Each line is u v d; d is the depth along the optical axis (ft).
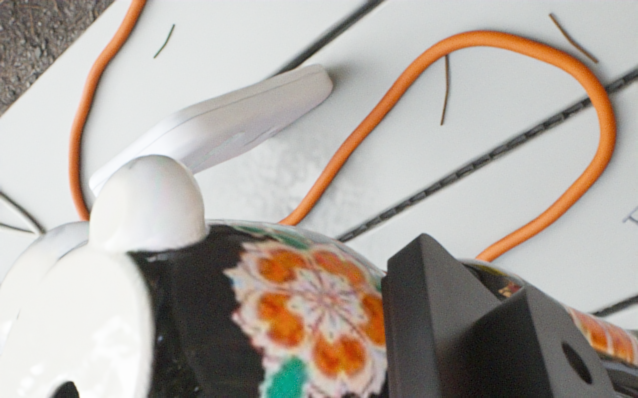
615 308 1.236
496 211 1.242
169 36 1.409
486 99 1.191
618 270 1.186
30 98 1.617
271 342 0.346
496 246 1.242
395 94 1.234
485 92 1.188
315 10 1.267
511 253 1.254
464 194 1.257
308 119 1.341
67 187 1.655
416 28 1.203
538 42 1.119
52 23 4.728
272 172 1.411
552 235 1.214
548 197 1.197
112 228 0.363
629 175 1.132
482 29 1.159
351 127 1.309
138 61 1.461
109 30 1.468
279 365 0.345
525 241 1.237
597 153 1.126
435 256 0.370
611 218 1.164
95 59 1.506
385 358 0.366
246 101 1.126
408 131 1.266
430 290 0.344
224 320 0.342
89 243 0.378
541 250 1.230
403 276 0.359
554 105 1.149
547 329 0.340
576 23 1.098
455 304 0.356
